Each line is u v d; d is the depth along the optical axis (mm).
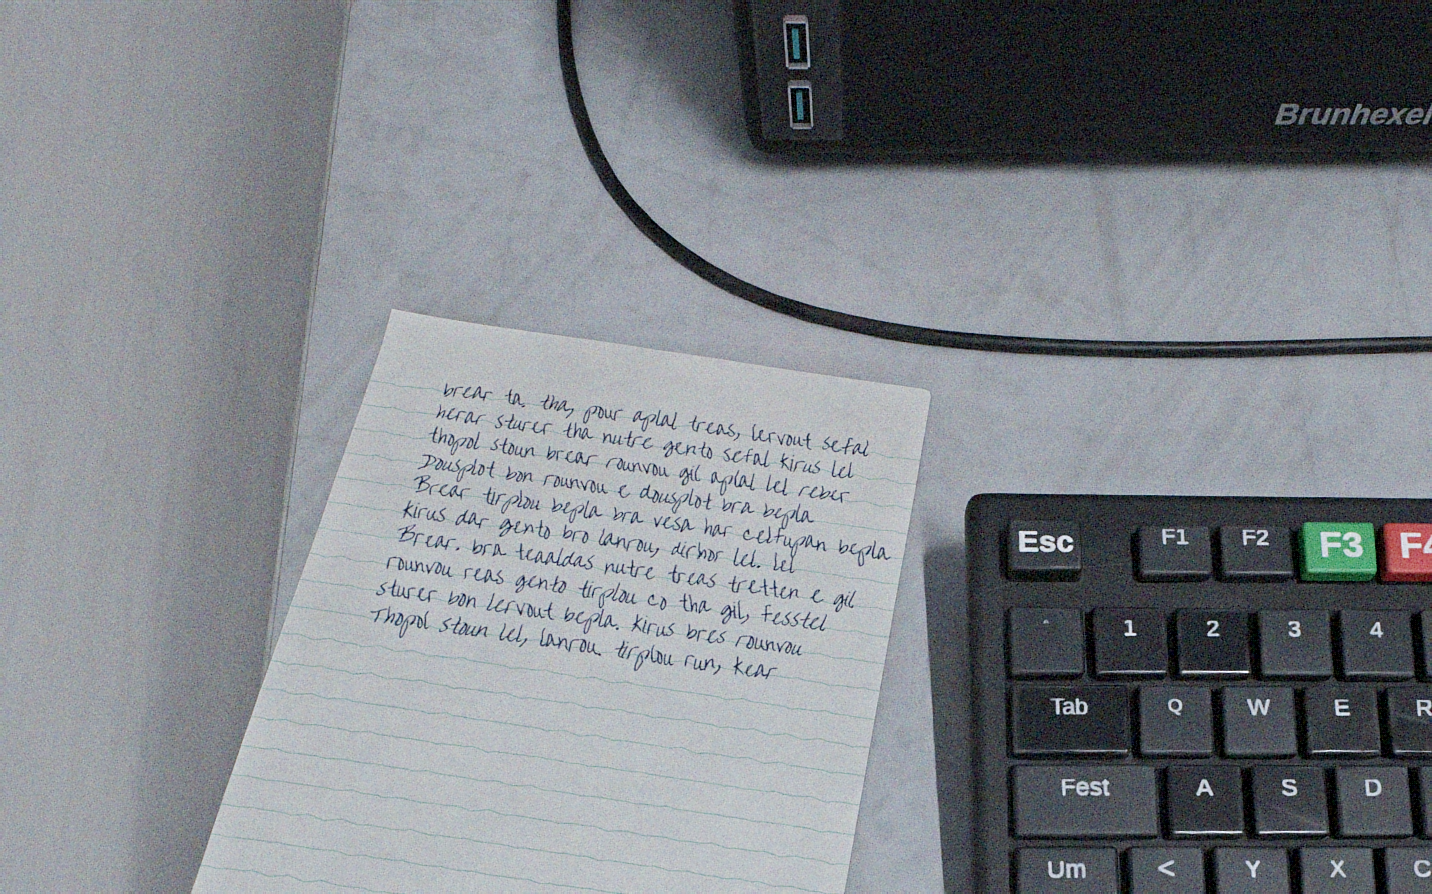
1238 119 359
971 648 296
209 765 328
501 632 320
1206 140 365
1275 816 285
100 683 281
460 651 317
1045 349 352
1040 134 360
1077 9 326
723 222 365
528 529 329
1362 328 363
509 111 374
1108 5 325
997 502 302
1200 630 293
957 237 367
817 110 349
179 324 321
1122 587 299
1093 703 288
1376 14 331
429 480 333
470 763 308
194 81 333
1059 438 346
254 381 361
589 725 313
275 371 374
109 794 283
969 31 330
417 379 342
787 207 367
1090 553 300
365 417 338
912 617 327
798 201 368
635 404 343
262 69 373
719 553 329
